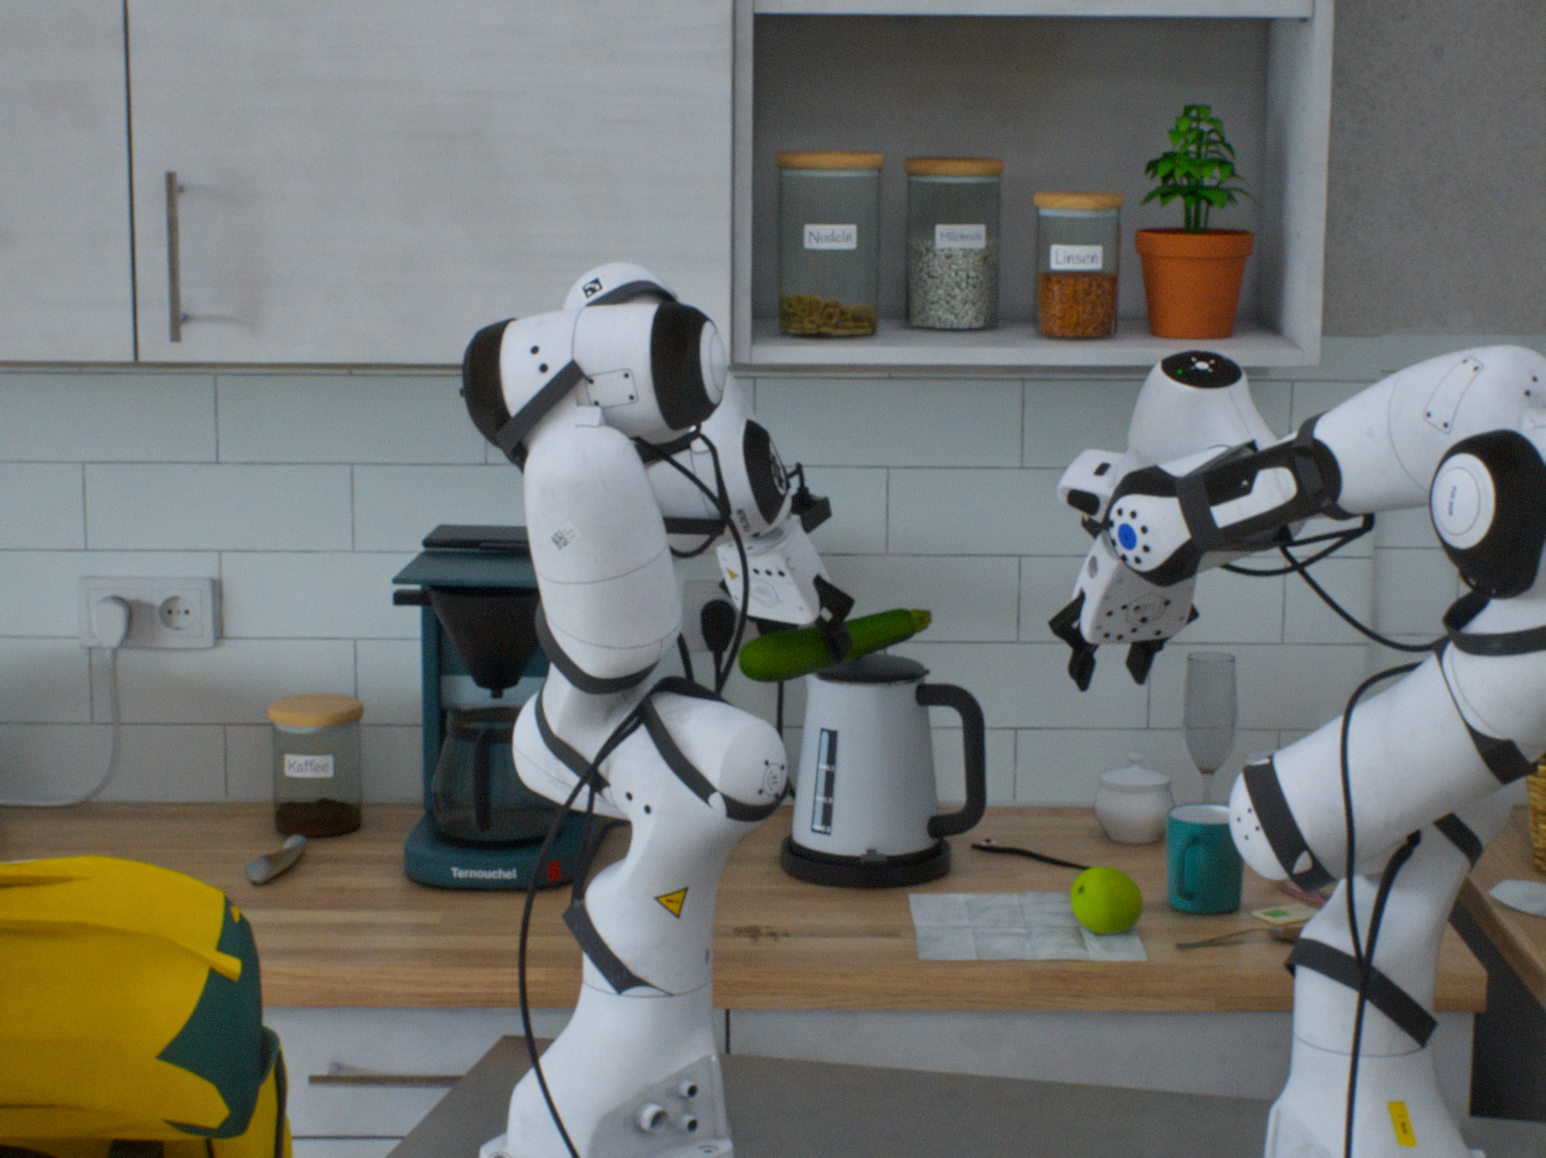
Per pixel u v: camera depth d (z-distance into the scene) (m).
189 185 3.094
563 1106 2.557
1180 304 3.236
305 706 3.394
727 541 2.902
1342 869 2.414
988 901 3.169
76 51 3.069
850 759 3.211
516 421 2.498
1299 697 3.531
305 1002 2.949
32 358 3.124
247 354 3.125
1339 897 2.519
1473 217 3.441
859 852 3.217
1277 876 2.414
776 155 3.220
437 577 3.153
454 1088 2.775
